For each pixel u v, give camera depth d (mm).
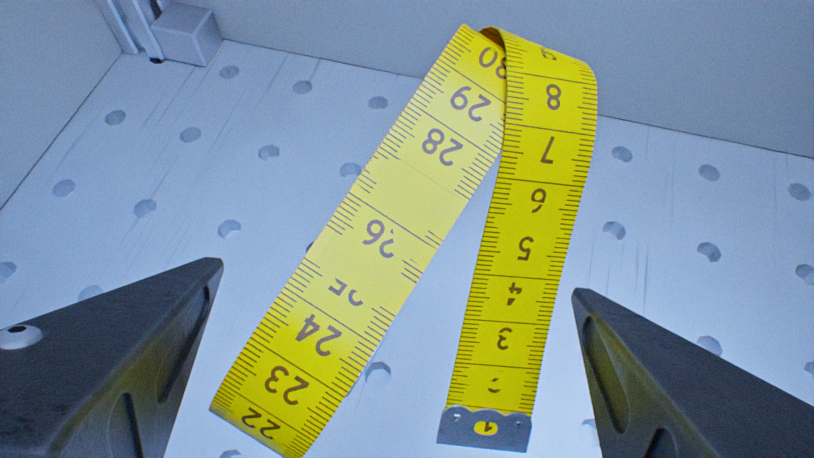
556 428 258
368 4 332
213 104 357
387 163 104
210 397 263
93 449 67
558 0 298
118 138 342
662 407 81
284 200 320
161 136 343
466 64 107
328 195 323
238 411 100
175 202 319
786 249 308
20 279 293
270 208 317
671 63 311
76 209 315
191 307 99
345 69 375
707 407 79
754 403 82
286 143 342
